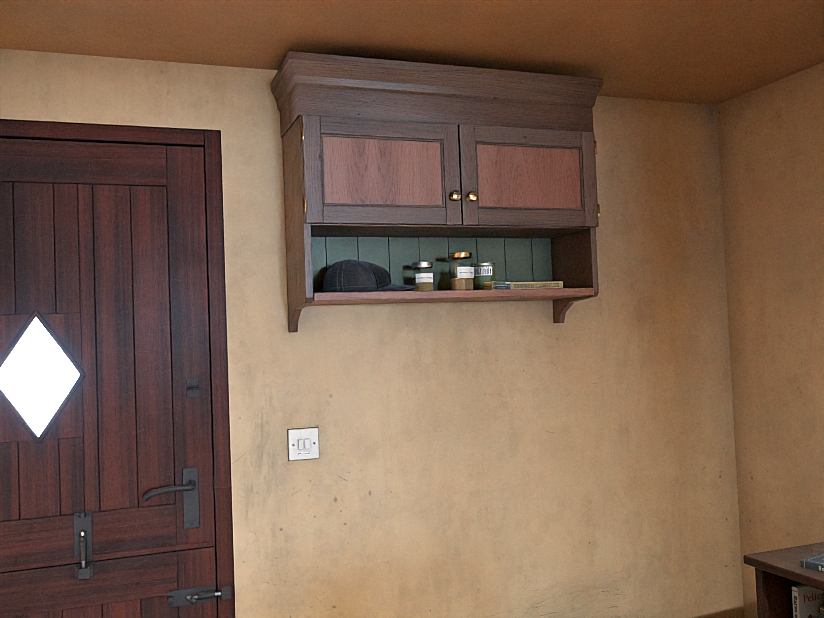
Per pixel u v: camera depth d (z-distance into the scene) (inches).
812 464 96.34
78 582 79.88
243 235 87.00
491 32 80.36
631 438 102.81
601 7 75.18
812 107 95.12
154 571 82.38
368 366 91.16
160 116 84.60
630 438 102.76
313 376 88.91
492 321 96.81
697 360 106.97
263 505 86.35
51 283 80.55
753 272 104.54
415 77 83.97
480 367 95.97
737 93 104.97
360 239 91.19
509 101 88.36
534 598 96.97
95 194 82.38
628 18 78.10
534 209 88.23
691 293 107.16
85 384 81.19
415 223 83.17
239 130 87.40
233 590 84.92
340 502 89.28
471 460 94.99
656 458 103.98
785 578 87.25
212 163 86.31
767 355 102.62
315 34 79.11
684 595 104.45
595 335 101.70
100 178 82.41
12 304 79.24
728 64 93.11
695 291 107.40
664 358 105.16
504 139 87.22
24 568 78.28
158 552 82.60
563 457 99.27
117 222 82.99
